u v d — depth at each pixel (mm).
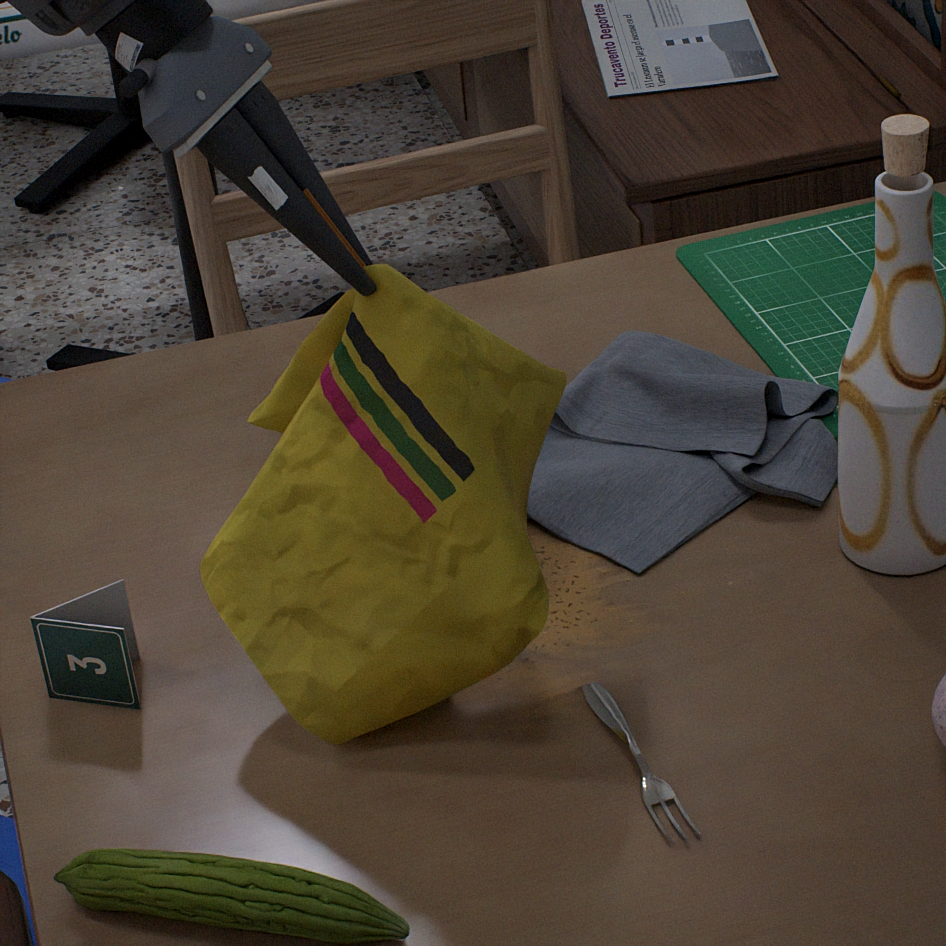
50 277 3480
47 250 3553
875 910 1231
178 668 1454
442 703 1401
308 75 2184
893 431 1408
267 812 1336
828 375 1659
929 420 1403
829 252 1805
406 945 1240
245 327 2256
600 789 1327
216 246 2212
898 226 1355
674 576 1487
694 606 1459
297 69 2179
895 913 1228
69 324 3358
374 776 1354
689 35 2876
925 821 1283
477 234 3473
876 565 1465
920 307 1379
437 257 3425
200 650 1467
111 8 1206
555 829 1303
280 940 1251
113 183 3722
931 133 2625
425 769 1355
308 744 1383
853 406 1417
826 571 1477
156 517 1593
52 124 3927
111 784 1369
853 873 1255
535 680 1412
